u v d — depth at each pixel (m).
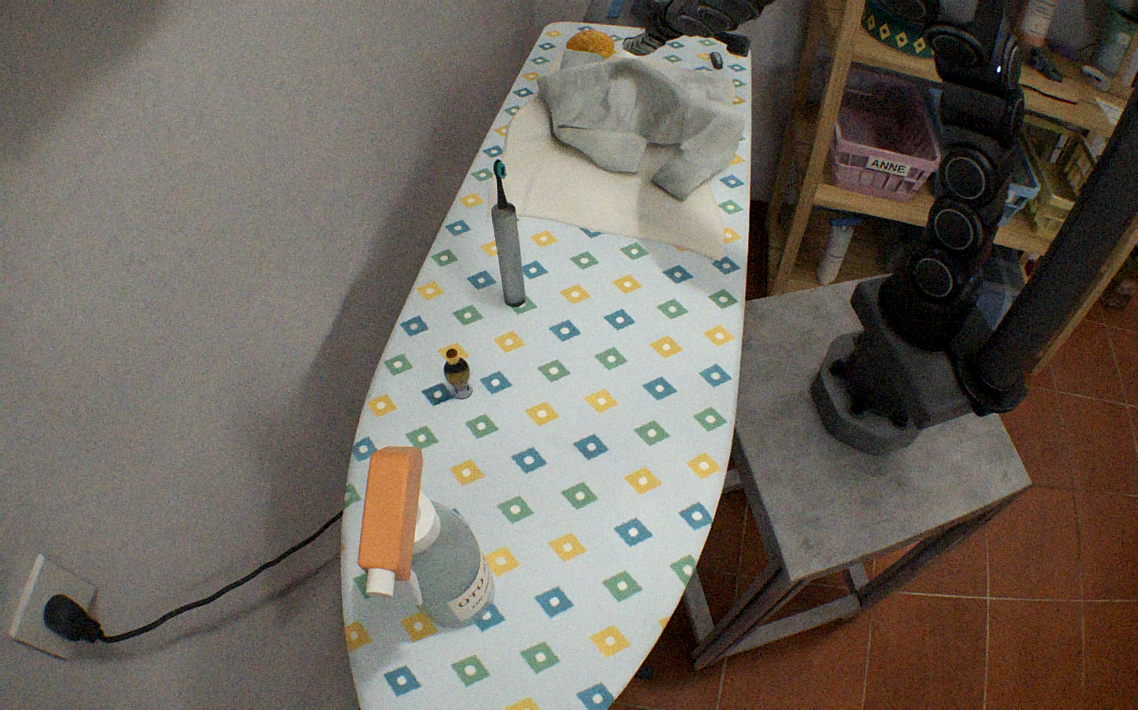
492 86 1.428
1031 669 1.151
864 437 0.741
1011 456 0.738
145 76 0.469
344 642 1.082
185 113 0.536
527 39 1.624
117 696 0.501
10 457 0.384
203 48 0.534
